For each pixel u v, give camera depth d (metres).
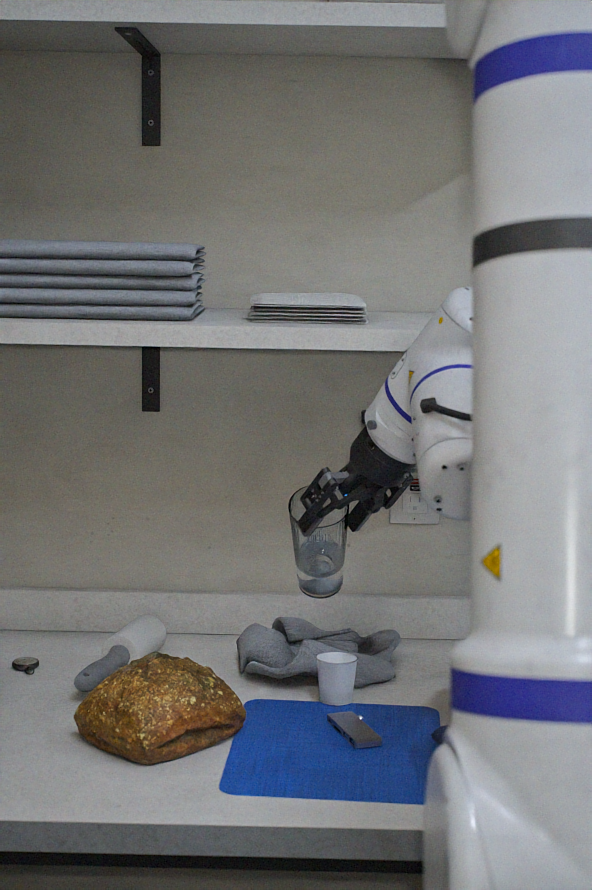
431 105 1.809
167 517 1.909
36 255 1.598
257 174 1.827
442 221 1.834
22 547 1.919
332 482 1.550
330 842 1.323
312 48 1.714
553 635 0.839
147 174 1.829
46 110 1.817
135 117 1.817
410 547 1.911
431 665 1.803
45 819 1.328
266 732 1.556
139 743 1.444
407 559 1.914
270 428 1.885
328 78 1.805
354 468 1.564
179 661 1.533
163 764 1.465
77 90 1.812
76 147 1.824
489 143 0.897
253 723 1.583
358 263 1.845
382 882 1.997
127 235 1.843
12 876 2.003
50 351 1.871
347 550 1.913
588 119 0.861
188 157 1.825
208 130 1.818
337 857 1.326
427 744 1.530
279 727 1.572
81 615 1.914
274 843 1.324
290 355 1.868
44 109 1.817
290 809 1.360
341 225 1.837
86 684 1.627
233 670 1.769
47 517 1.911
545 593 0.843
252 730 1.561
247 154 1.823
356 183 1.827
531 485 0.853
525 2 0.880
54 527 1.913
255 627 1.781
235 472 1.896
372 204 1.832
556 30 0.869
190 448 1.892
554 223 0.859
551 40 0.869
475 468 0.899
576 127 0.861
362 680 1.707
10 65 1.808
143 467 1.897
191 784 1.415
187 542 1.914
